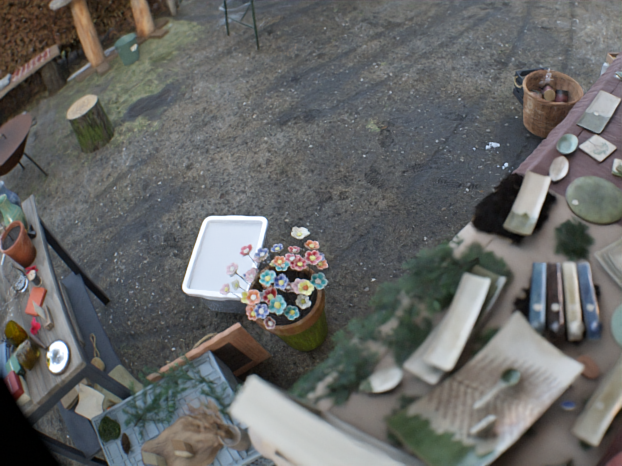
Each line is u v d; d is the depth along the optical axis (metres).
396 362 0.842
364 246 2.062
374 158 2.513
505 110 2.841
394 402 0.778
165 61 3.561
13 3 2.829
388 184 2.362
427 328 0.899
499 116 2.794
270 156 2.535
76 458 0.835
